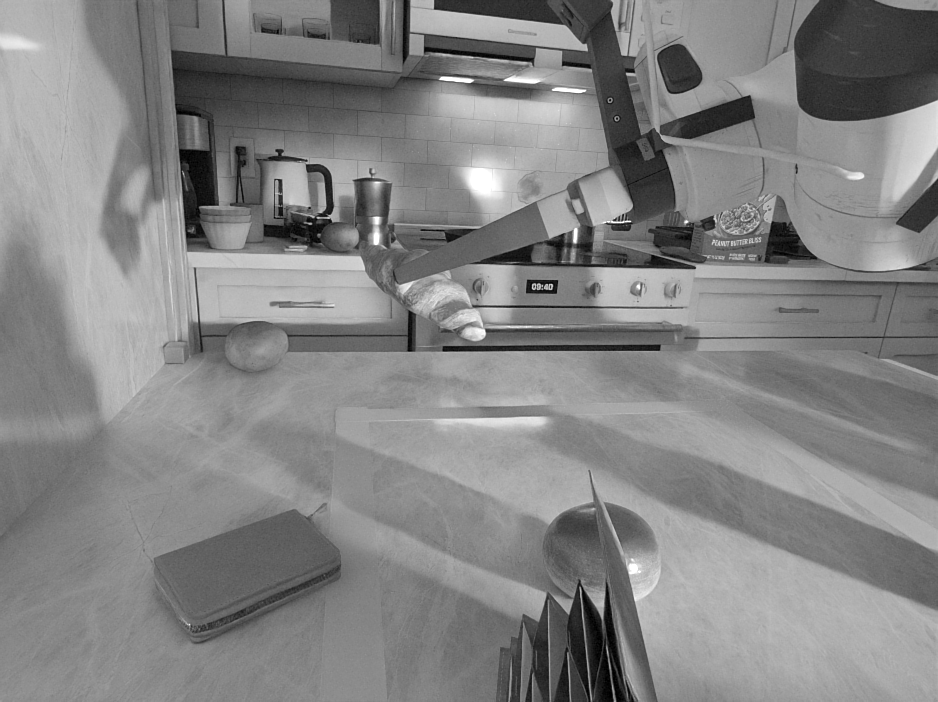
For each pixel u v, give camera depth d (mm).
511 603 428
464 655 379
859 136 300
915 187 309
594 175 392
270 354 843
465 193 2044
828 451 713
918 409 875
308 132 1884
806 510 577
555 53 1607
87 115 627
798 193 369
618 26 1618
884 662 393
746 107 382
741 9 1758
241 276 1399
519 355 1029
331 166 1927
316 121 1880
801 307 1769
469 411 771
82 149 615
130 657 363
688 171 401
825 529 546
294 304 1407
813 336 1800
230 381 829
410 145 1961
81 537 474
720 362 1056
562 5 407
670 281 1592
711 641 403
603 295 1562
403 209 2015
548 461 647
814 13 302
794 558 500
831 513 574
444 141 1980
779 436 749
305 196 1720
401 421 729
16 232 493
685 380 946
